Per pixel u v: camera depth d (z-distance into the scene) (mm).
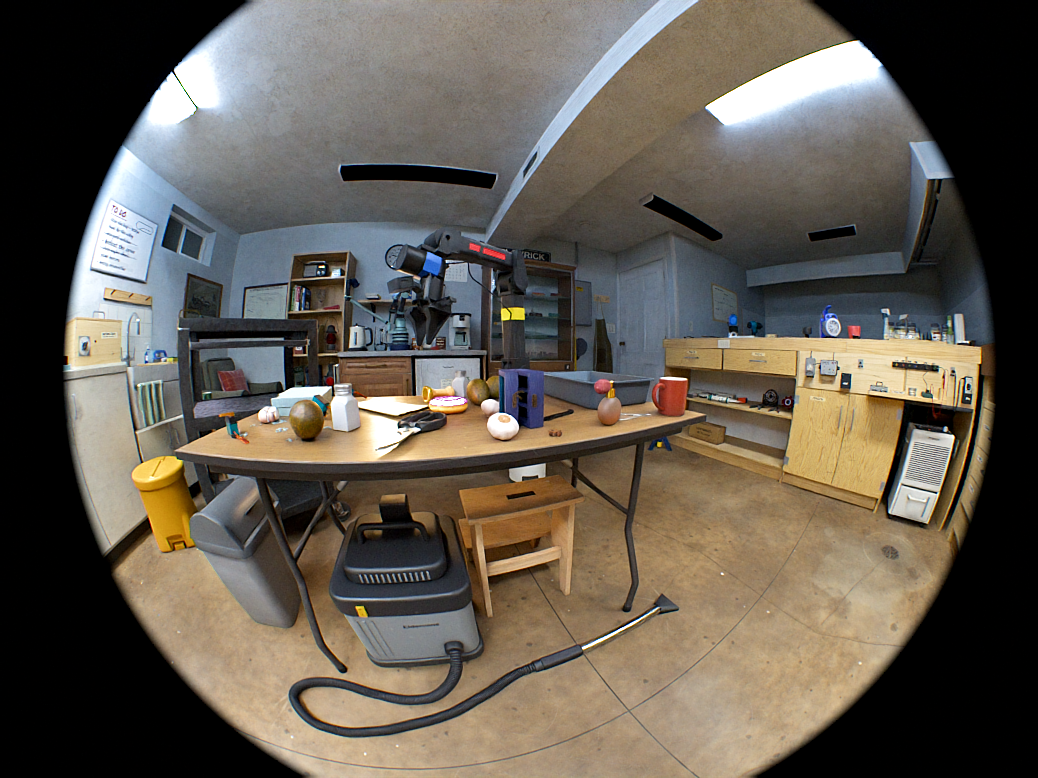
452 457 386
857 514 620
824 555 532
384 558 452
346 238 2150
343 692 233
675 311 2529
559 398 887
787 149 791
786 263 2517
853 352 831
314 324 968
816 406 1077
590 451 528
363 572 399
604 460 2097
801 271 2328
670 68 508
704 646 420
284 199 1391
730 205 1697
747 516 1053
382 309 2380
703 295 2709
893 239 763
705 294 2726
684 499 1373
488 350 2449
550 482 854
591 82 750
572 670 443
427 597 410
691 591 681
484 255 647
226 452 247
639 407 749
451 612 434
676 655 423
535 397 546
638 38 427
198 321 472
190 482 668
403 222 2363
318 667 277
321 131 871
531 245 2916
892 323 652
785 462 1254
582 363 3275
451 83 801
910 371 434
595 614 665
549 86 861
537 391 551
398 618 387
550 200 1782
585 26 462
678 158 1303
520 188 1644
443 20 402
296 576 358
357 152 1183
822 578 427
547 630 609
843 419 882
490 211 2319
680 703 247
